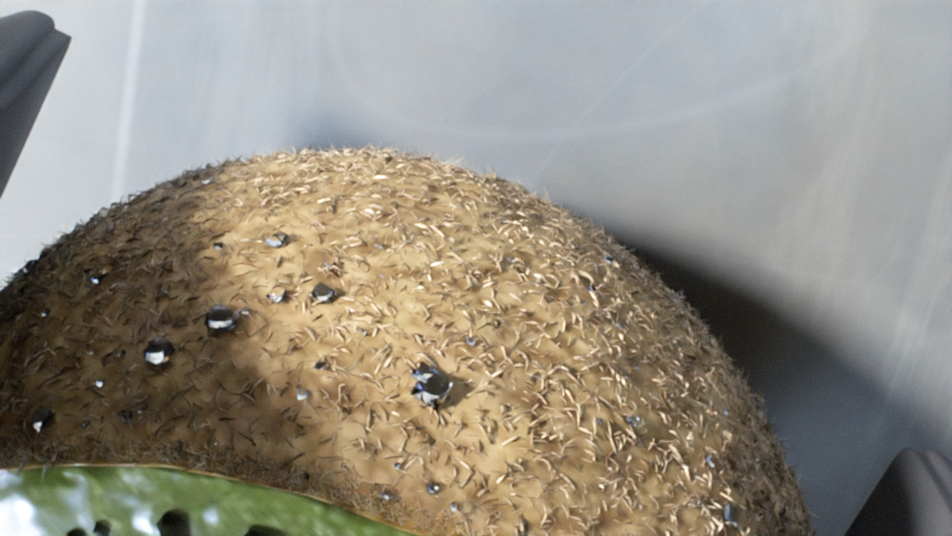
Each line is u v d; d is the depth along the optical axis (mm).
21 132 92
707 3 105
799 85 106
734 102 107
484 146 112
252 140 115
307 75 112
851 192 109
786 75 106
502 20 108
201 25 112
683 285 114
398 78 111
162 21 112
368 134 113
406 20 109
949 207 108
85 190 119
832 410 116
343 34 110
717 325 114
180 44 113
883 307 112
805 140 108
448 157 113
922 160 107
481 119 111
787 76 106
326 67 112
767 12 104
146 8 112
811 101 106
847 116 106
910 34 103
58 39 93
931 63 104
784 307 113
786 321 113
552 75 109
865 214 109
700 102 108
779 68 106
